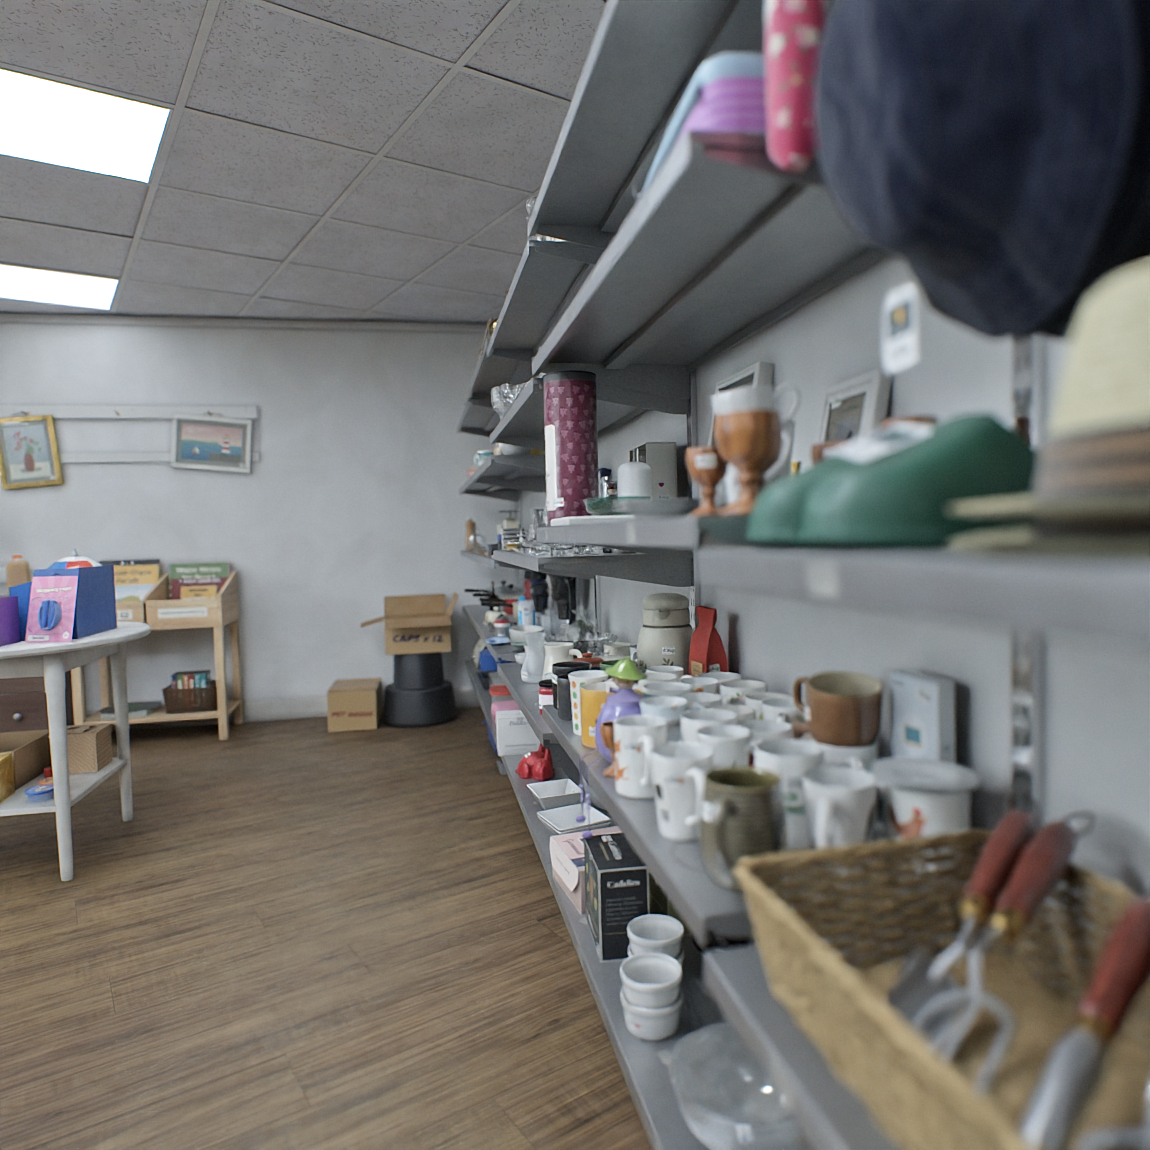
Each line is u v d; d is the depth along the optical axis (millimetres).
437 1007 1783
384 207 3094
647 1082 1056
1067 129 466
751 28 1024
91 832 2931
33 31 1984
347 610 4761
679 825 961
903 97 487
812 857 728
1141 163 468
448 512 4847
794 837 920
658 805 977
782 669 1399
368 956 2009
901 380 1030
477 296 4286
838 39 529
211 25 1978
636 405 1763
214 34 2021
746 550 686
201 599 4192
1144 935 570
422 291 4174
